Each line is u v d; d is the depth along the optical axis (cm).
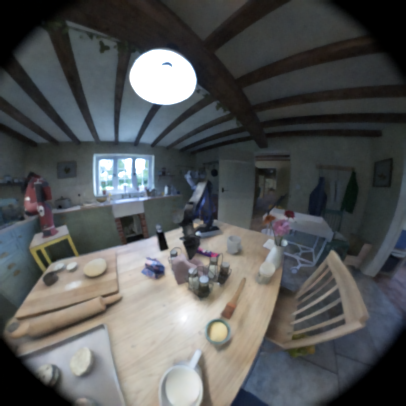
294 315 19.4
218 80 40.0
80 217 88.9
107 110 61.8
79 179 107.5
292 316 19.5
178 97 36.1
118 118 77.6
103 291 17.8
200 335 12.4
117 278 27.1
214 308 21.6
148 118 97.6
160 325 14.2
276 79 34.2
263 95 58.5
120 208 141.0
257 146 182.8
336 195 75.1
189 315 19.0
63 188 82.9
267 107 68.7
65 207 77.3
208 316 18.6
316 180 105.9
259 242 61.0
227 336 10.2
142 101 69.6
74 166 94.4
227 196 202.8
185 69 21.4
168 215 220.6
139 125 119.7
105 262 29.8
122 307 16.2
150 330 12.0
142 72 17.8
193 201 54.3
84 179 115.8
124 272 32.4
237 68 35.0
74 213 80.9
